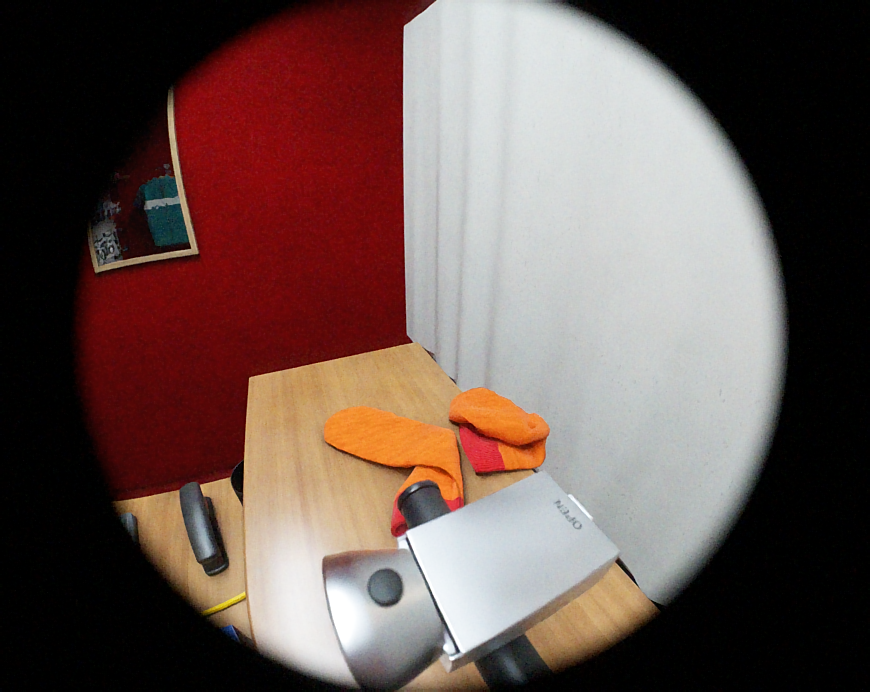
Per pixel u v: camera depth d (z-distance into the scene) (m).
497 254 0.673
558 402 0.592
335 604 0.065
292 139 1.123
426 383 0.464
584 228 0.466
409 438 0.350
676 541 0.387
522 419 0.341
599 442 0.496
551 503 0.105
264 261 1.271
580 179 0.456
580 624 0.195
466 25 0.575
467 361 0.873
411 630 0.066
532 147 0.516
